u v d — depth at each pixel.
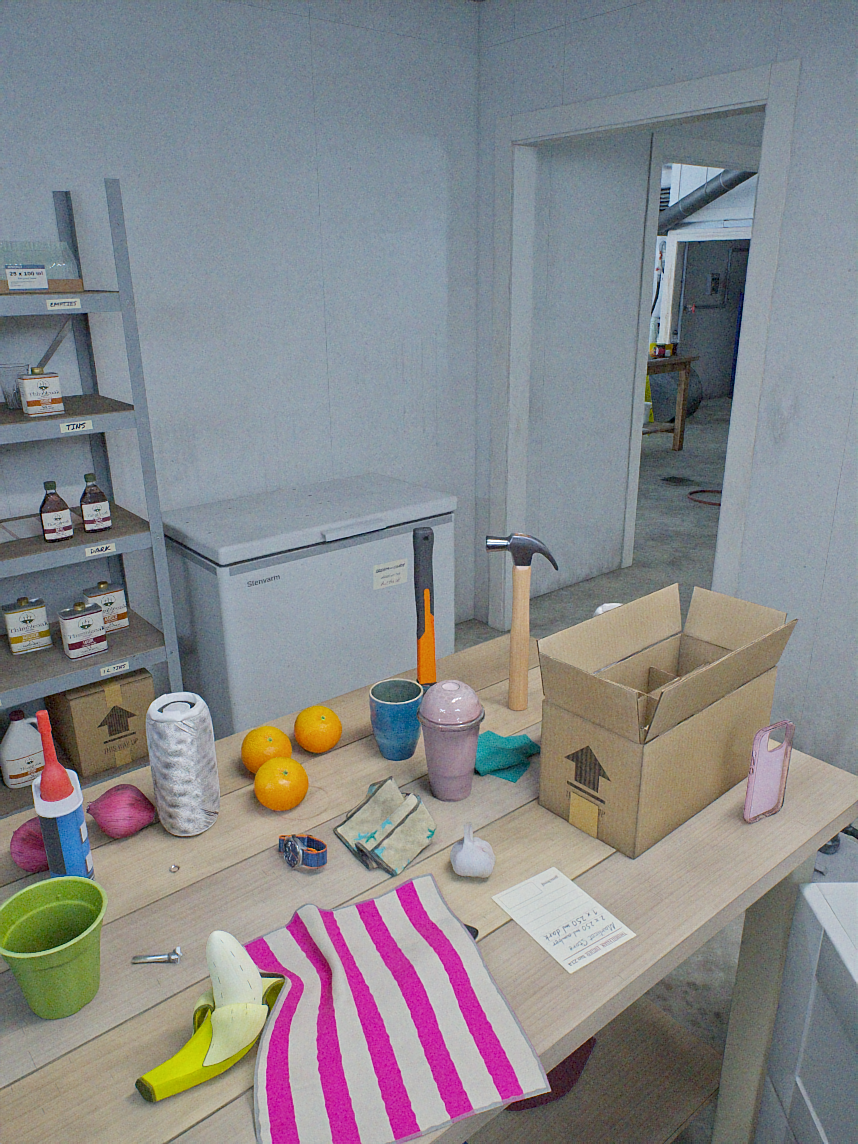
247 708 2.744
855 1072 1.104
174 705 1.164
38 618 2.623
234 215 2.901
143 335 2.813
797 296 2.593
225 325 2.984
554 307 3.983
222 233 2.891
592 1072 1.574
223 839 1.186
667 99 2.763
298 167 3.002
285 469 3.290
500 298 3.543
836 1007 1.142
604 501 4.607
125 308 2.323
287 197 3.005
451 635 3.258
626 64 2.862
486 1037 0.874
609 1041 1.636
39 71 2.432
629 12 2.810
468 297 3.641
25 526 2.572
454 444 3.810
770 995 1.395
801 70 2.437
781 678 2.936
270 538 2.631
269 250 3.014
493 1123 1.482
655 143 4.108
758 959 1.397
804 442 2.680
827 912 1.203
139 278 2.757
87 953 0.890
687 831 1.191
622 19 2.836
